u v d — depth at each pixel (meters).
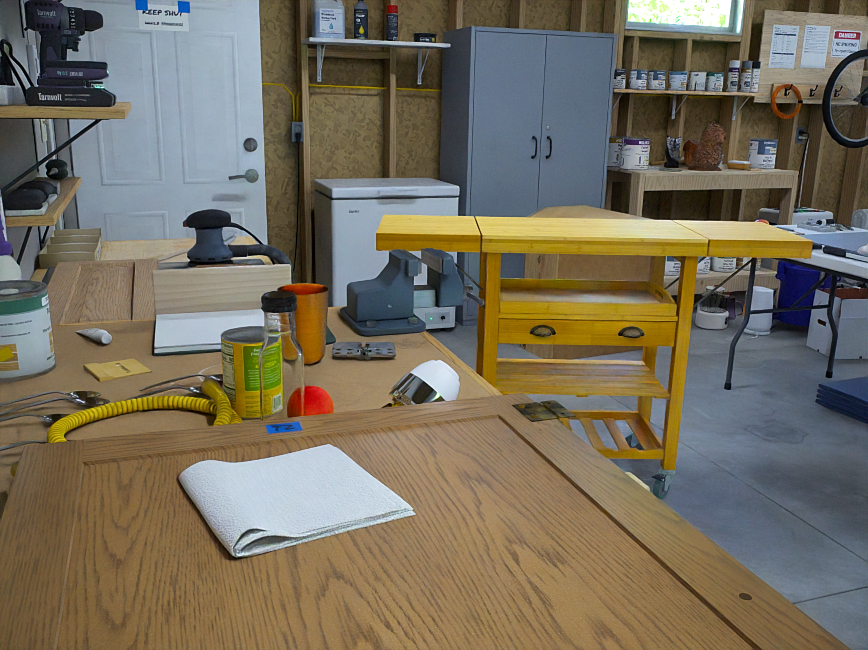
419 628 0.553
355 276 4.435
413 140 5.067
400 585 0.601
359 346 1.353
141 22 3.414
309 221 4.844
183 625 0.551
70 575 0.604
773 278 5.383
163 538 0.658
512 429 0.885
